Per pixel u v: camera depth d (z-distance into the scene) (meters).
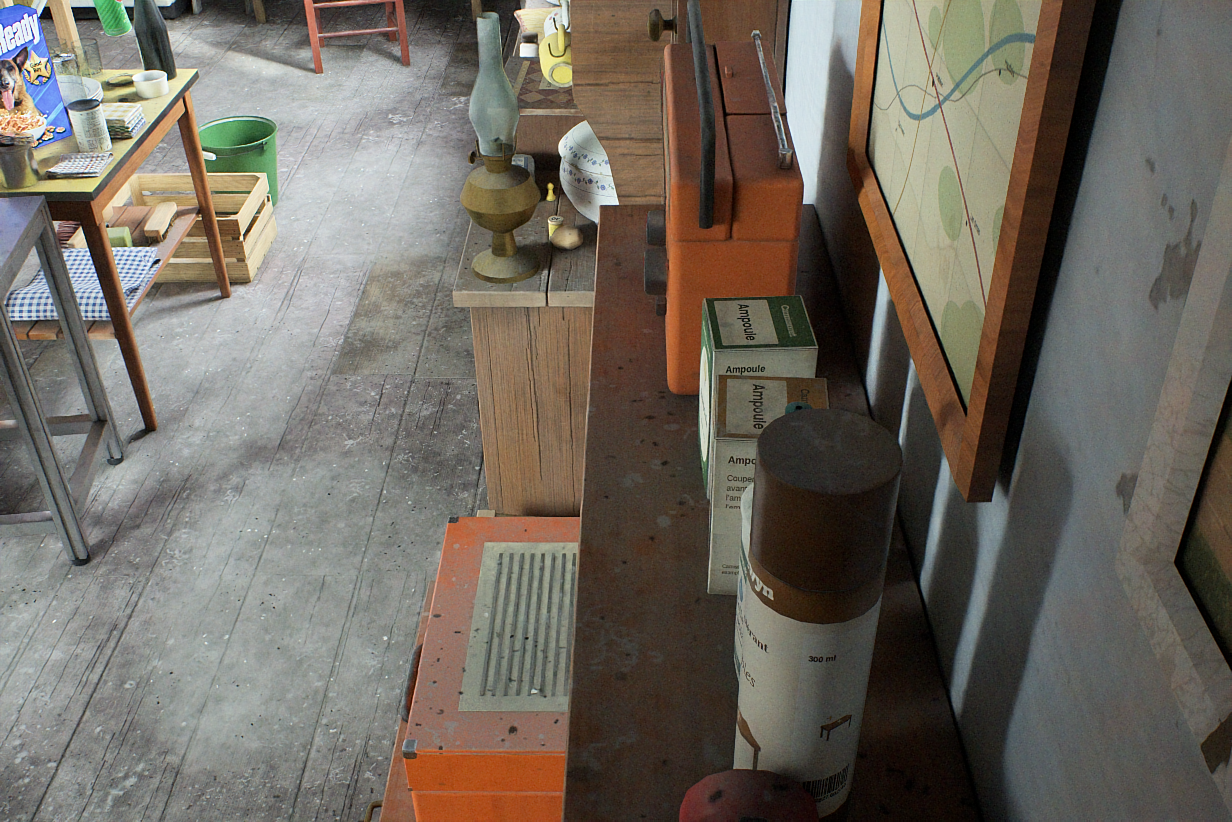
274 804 2.203
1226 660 0.316
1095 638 0.434
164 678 2.455
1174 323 0.372
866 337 0.868
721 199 0.764
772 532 0.461
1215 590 0.320
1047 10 0.415
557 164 2.334
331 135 4.779
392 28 5.331
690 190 0.760
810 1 1.156
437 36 5.757
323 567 2.720
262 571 2.711
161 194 4.352
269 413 3.217
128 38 5.788
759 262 0.789
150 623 2.583
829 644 0.481
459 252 3.952
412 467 3.018
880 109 0.758
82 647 2.528
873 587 0.474
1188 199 0.361
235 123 4.235
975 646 0.587
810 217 1.093
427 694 1.255
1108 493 0.424
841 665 0.490
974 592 0.590
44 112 2.908
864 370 0.876
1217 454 0.317
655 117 1.823
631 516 0.754
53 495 2.617
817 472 0.447
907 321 0.642
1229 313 0.297
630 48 1.762
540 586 1.383
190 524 2.848
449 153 4.619
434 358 3.429
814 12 1.131
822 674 0.491
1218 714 0.303
